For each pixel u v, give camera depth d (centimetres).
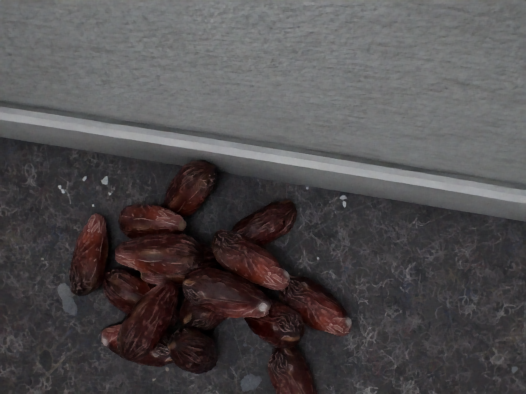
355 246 47.1
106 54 32.1
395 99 32.0
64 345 46.0
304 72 30.6
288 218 45.2
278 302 44.2
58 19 28.9
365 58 28.1
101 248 45.1
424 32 25.0
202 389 45.7
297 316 43.3
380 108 33.5
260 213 45.1
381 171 42.0
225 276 42.8
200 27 27.7
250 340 46.2
